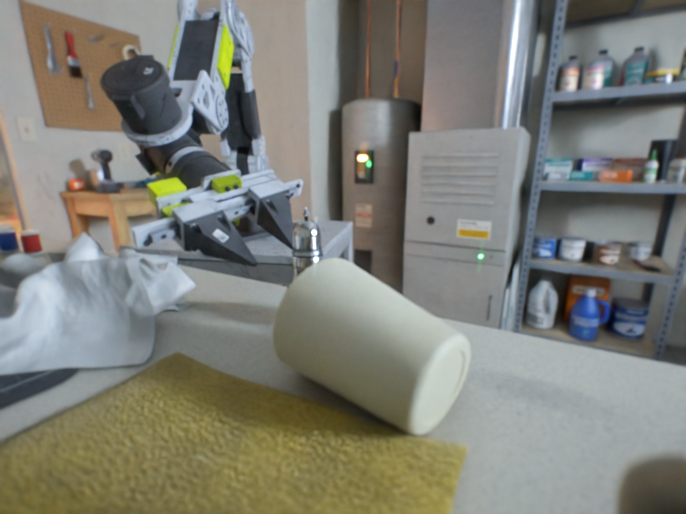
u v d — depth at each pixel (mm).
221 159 2619
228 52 523
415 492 168
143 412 225
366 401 202
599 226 2134
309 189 2306
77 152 2034
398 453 190
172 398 238
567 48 2013
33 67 1802
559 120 2108
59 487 173
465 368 219
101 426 212
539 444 203
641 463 89
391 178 2191
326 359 212
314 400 242
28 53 1795
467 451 196
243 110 666
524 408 233
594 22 1924
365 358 197
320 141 2319
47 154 1914
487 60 1704
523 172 2038
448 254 1897
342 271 242
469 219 1799
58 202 1985
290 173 2349
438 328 200
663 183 1638
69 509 162
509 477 182
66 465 185
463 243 1841
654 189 1633
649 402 238
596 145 2051
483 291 1849
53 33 1854
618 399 241
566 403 238
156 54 2358
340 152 2555
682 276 1656
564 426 217
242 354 300
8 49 1728
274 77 2237
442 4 1740
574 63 1925
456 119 1830
